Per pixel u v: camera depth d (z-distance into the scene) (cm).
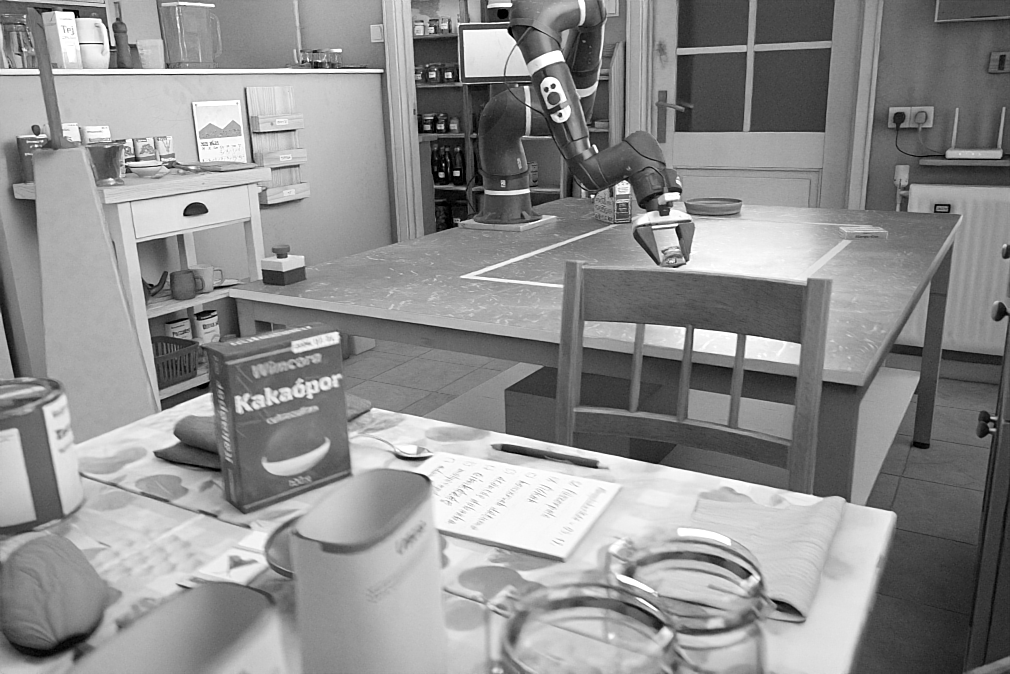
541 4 200.3
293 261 188.4
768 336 118.2
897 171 314.4
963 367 327.3
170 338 309.8
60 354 174.3
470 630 63.6
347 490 54.3
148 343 273.5
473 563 72.5
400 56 421.5
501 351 154.3
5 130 274.0
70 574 65.4
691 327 124.1
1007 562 112.2
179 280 292.0
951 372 329.9
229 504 84.3
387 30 418.6
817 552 69.1
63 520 81.8
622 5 358.5
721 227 243.5
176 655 42.9
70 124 279.1
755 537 74.3
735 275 119.1
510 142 245.2
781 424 231.7
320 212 403.0
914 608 190.0
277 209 379.2
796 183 349.7
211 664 37.4
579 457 90.5
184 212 279.1
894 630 182.7
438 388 337.8
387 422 103.8
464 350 158.7
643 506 81.4
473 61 244.2
